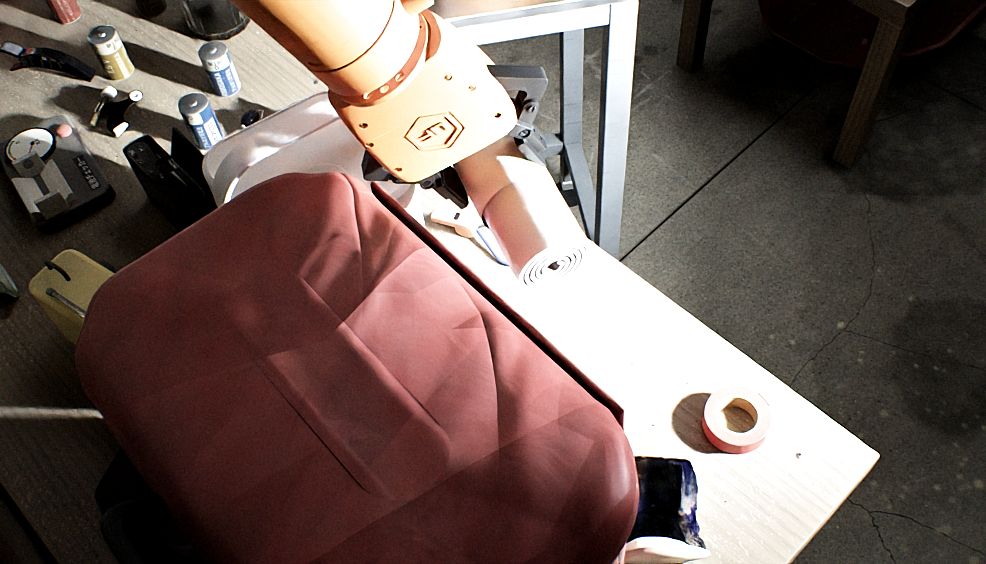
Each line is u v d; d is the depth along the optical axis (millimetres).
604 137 1430
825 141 2117
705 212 2029
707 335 941
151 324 510
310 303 508
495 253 1006
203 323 507
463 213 1018
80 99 1185
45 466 907
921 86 2190
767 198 2039
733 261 1954
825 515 833
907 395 1763
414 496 445
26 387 957
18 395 953
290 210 547
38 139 1112
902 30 1763
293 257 525
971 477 1669
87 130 1154
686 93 2226
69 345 982
